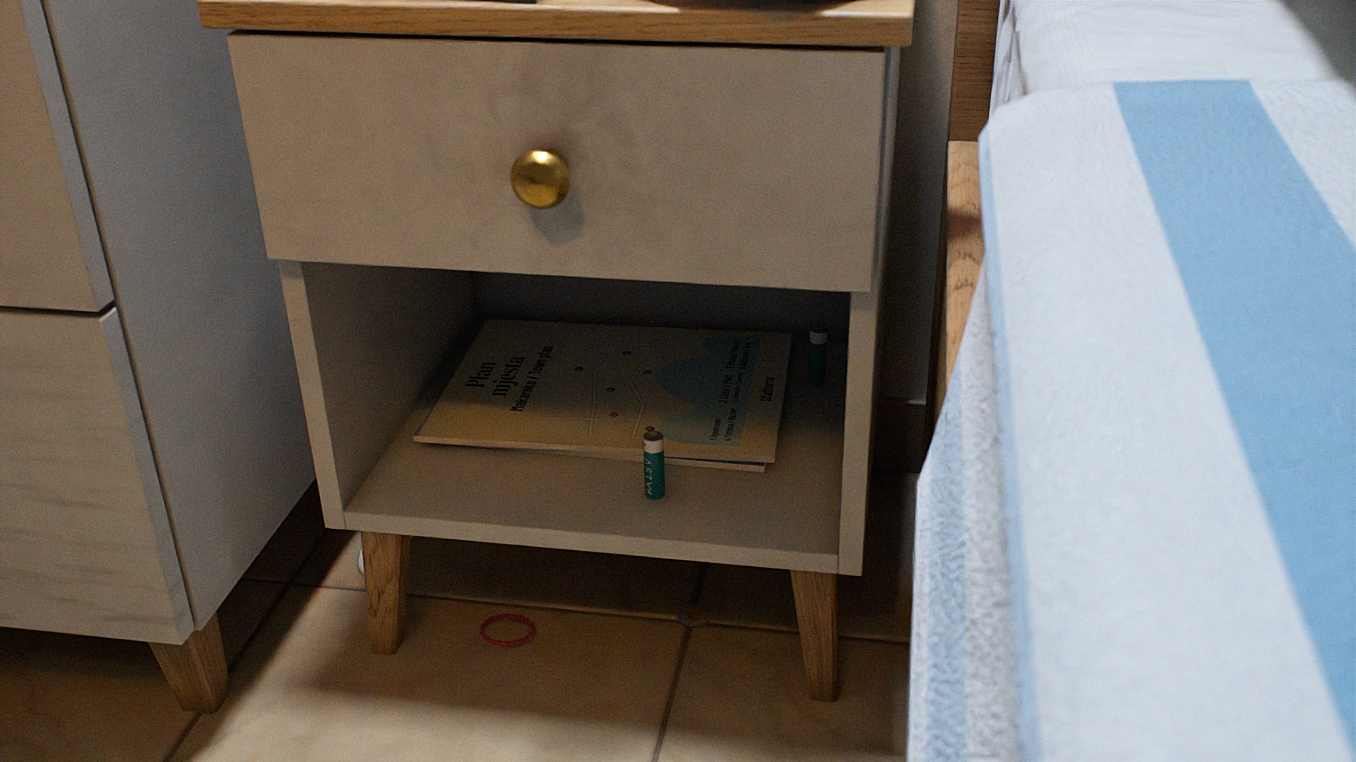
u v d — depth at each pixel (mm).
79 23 726
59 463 824
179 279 842
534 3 733
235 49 777
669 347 1136
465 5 737
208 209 871
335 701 982
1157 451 291
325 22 756
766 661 1010
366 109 781
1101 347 336
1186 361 323
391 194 804
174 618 870
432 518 941
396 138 786
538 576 1107
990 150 509
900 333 1172
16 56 696
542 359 1122
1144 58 591
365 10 748
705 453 989
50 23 705
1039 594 268
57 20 708
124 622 879
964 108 1023
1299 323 336
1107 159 450
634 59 738
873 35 705
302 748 941
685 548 914
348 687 995
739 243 779
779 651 1019
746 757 924
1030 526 289
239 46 776
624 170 770
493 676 1002
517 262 811
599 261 801
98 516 839
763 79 731
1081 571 265
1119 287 364
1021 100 530
